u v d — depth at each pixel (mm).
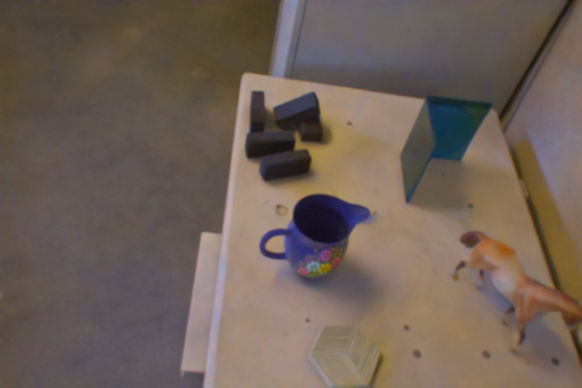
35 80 2268
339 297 881
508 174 1146
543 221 1197
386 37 1250
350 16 1209
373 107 1206
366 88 1360
